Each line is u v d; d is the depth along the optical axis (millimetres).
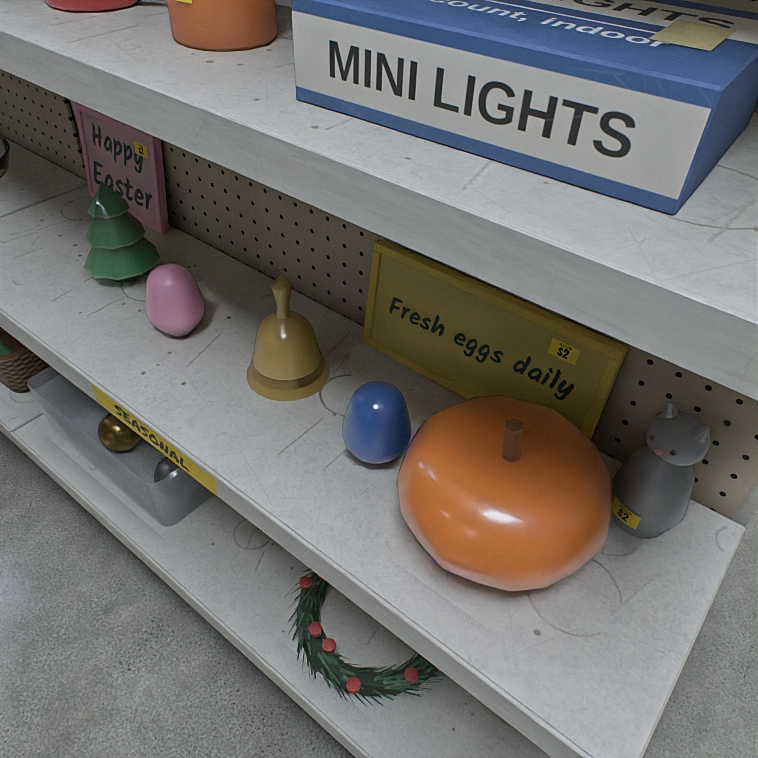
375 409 575
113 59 459
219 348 755
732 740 925
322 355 723
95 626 1019
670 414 519
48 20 526
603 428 643
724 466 577
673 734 929
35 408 1185
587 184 327
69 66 464
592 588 541
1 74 1063
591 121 310
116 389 699
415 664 816
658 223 306
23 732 903
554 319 600
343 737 794
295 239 798
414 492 506
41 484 1219
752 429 542
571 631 513
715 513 602
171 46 485
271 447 645
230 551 978
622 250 287
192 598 919
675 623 521
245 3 462
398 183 327
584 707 470
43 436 1136
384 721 807
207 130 402
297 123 383
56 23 520
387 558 556
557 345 607
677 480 530
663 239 295
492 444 522
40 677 959
